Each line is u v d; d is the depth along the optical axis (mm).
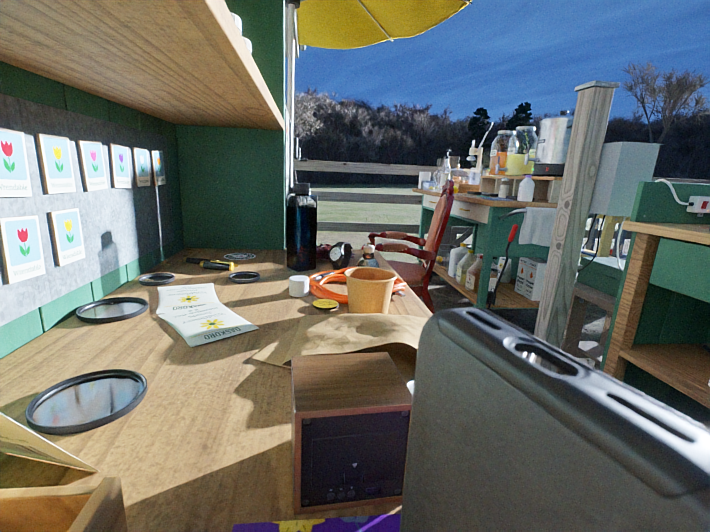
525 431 67
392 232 2703
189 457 244
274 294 575
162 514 204
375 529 199
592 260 1713
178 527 197
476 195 2716
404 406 201
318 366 236
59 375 331
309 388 212
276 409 298
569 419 58
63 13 231
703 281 983
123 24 245
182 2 208
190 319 456
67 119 449
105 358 364
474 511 83
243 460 244
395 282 651
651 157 1405
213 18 228
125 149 580
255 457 247
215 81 393
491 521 77
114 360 361
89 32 263
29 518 163
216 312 483
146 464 237
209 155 830
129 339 406
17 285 376
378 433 204
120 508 168
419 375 104
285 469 238
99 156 509
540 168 2270
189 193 846
